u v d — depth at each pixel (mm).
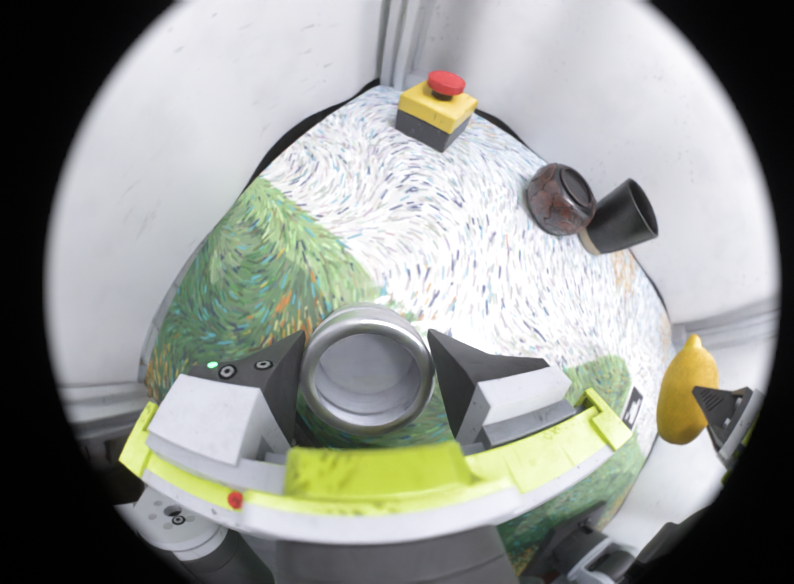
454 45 192
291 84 162
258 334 168
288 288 181
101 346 61
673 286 246
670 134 103
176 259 149
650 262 256
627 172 202
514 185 247
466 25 152
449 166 235
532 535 153
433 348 119
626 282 259
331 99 223
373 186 214
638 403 222
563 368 208
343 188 209
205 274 167
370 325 102
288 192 199
